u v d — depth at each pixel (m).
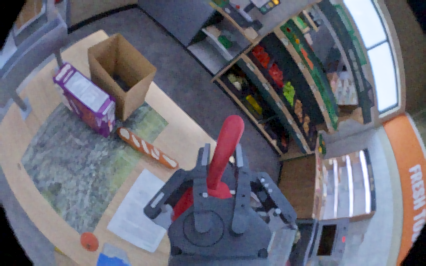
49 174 0.176
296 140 2.040
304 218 1.419
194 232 0.083
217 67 2.026
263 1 1.160
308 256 0.937
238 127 0.152
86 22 0.859
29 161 0.119
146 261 0.276
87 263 0.137
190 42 1.693
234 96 2.007
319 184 1.739
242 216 0.088
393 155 0.893
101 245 0.212
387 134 1.151
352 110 1.612
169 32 1.735
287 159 2.429
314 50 1.457
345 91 1.518
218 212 0.098
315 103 2.046
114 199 0.308
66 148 0.244
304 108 1.985
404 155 0.634
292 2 1.146
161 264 0.299
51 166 0.189
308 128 2.002
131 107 0.376
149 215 0.089
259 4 1.198
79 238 0.171
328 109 1.691
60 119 0.243
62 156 0.228
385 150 1.104
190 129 0.561
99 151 0.322
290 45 1.379
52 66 0.218
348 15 0.802
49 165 0.184
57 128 0.231
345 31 0.810
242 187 0.111
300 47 1.429
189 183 0.132
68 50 0.270
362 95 1.144
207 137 0.602
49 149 0.196
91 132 0.317
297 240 1.324
